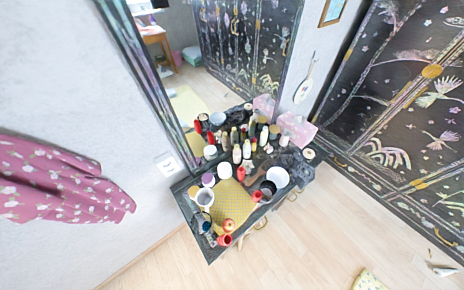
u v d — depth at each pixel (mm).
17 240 506
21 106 330
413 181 1108
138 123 516
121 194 606
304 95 1163
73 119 400
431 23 732
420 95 875
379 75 974
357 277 1120
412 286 1091
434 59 775
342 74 1139
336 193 1517
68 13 294
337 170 1665
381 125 1098
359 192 1524
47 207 405
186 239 1270
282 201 1130
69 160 401
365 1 922
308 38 801
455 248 1105
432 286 1091
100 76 380
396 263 1172
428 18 731
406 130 1001
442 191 1006
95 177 505
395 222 1353
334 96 1264
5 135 314
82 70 354
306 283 1100
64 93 359
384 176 1257
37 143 353
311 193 1517
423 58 802
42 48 301
